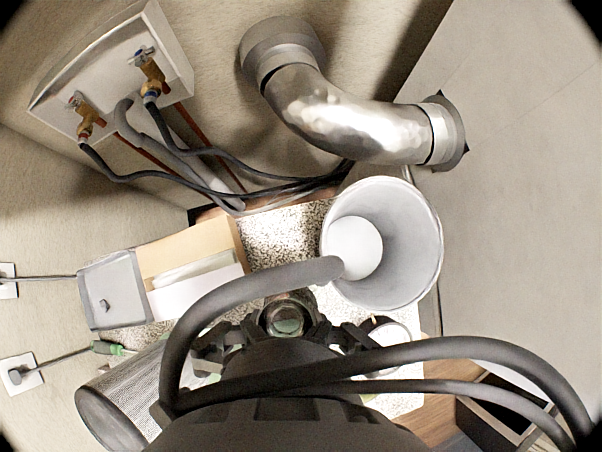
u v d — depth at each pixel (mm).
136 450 96
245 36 273
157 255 305
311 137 298
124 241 609
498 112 168
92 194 473
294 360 83
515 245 193
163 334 335
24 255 205
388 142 270
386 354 52
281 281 55
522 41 77
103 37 125
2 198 142
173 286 300
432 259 217
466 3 111
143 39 204
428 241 229
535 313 153
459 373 1177
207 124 518
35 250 241
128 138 306
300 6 237
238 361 91
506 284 213
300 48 270
